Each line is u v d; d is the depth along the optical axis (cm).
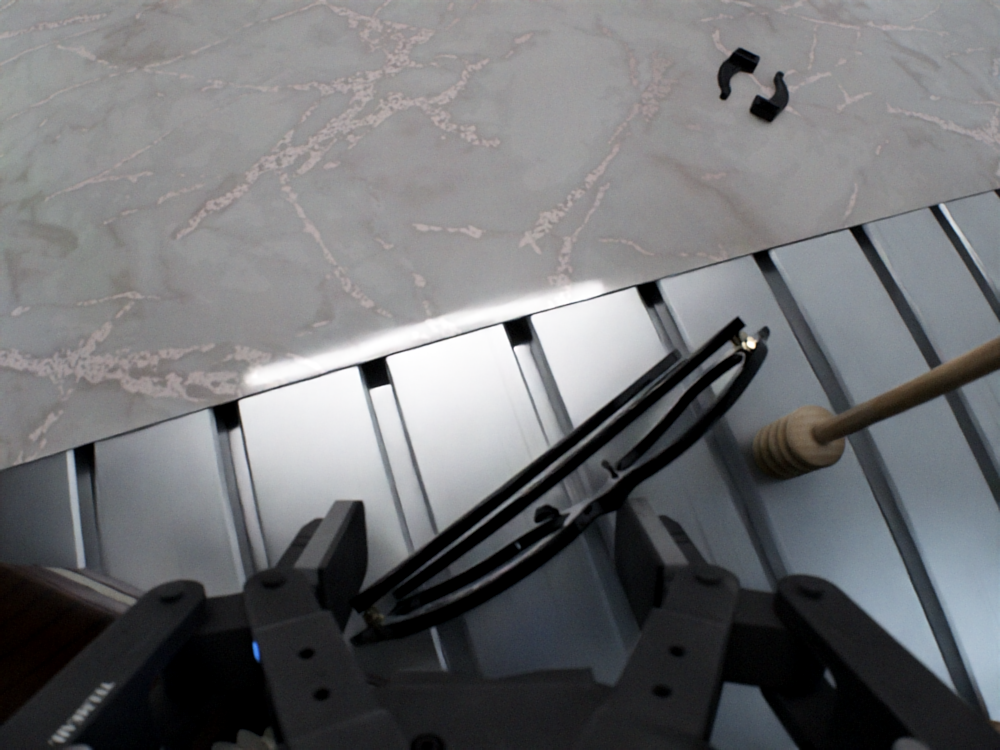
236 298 19.7
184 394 18.3
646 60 25.1
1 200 20.9
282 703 6.5
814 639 8.5
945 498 18.3
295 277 20.1
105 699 6.9
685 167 22.8
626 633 17.5
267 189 21.4
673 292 20.7
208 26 24.9
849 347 20.3
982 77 27.1
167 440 17.9
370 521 17.3
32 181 21.3
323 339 19.3
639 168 22.6
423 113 23.1
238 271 20.1
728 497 18.1
